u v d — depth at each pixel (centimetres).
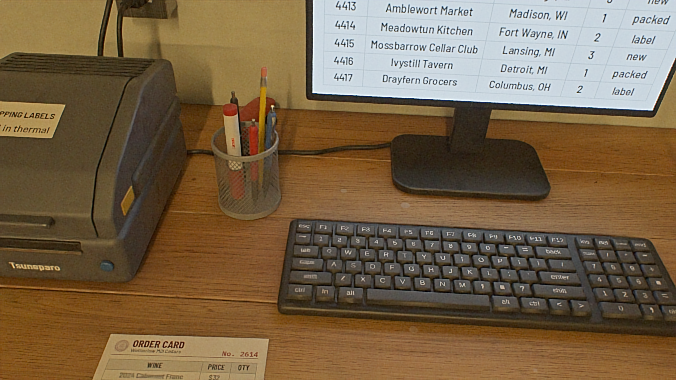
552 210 73.9
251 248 66.3
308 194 74.9
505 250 64.0
